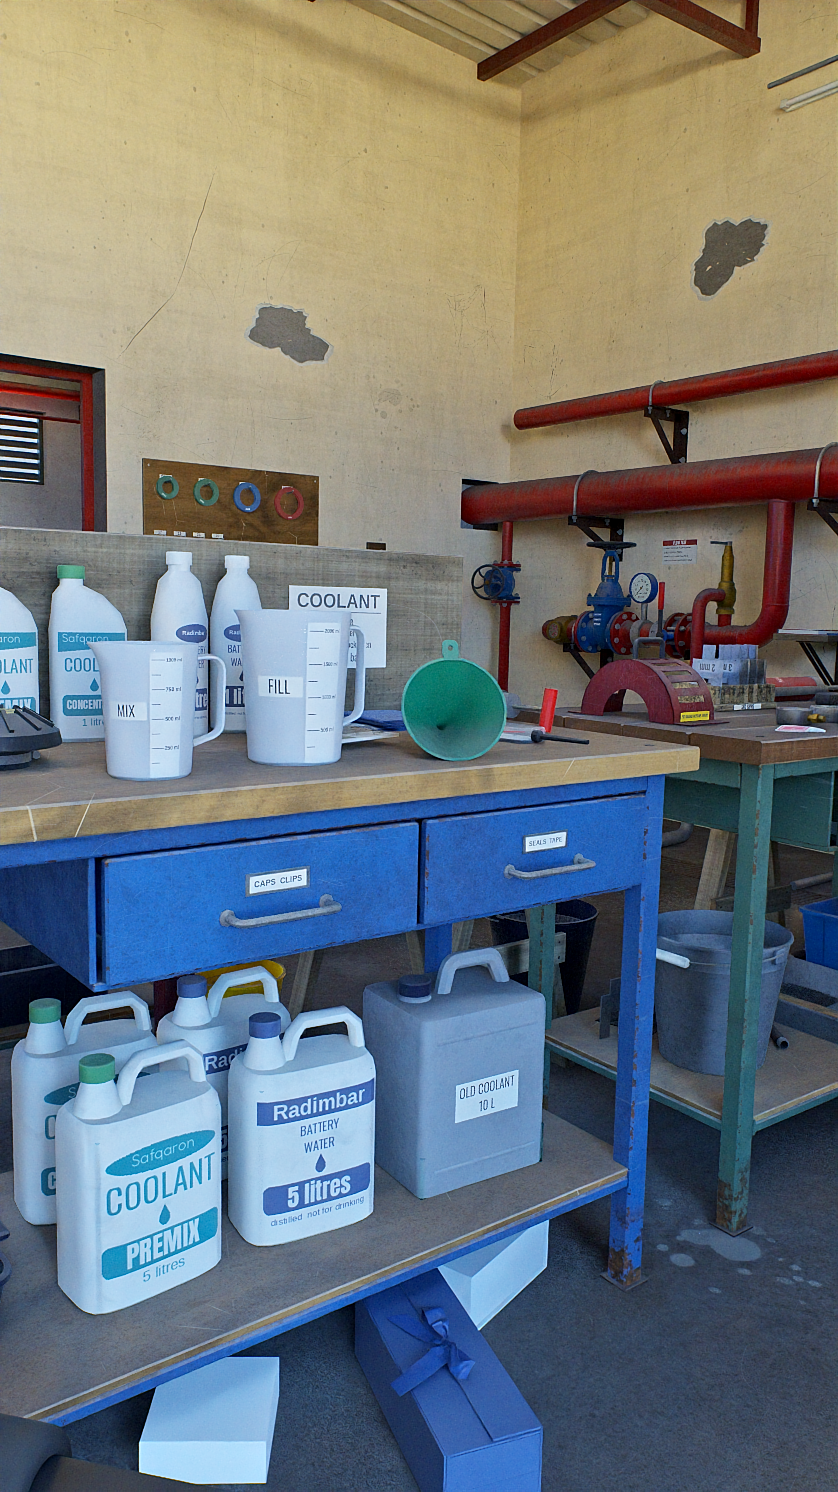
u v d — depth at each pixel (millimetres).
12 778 1243
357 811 1351
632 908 1702
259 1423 1380
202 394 5375
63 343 4956
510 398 6524
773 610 4874
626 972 1720
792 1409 1504
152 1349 1294
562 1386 1539
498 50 6026
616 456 5908
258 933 1281
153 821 1160
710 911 2294
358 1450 1414
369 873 1367
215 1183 1438
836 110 4798
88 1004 1582
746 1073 1895
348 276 5786
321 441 5797
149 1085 1446
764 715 2246
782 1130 2317
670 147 5513
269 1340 1621
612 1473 1385
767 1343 1639
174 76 5123
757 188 5131
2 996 2231
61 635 1543
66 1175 1359
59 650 1545
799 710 2037
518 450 6511
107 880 1165
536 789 1526
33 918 1330
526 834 1519
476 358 6343
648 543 5767
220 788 1207
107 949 1174
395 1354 1445
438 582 2074
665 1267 1823
